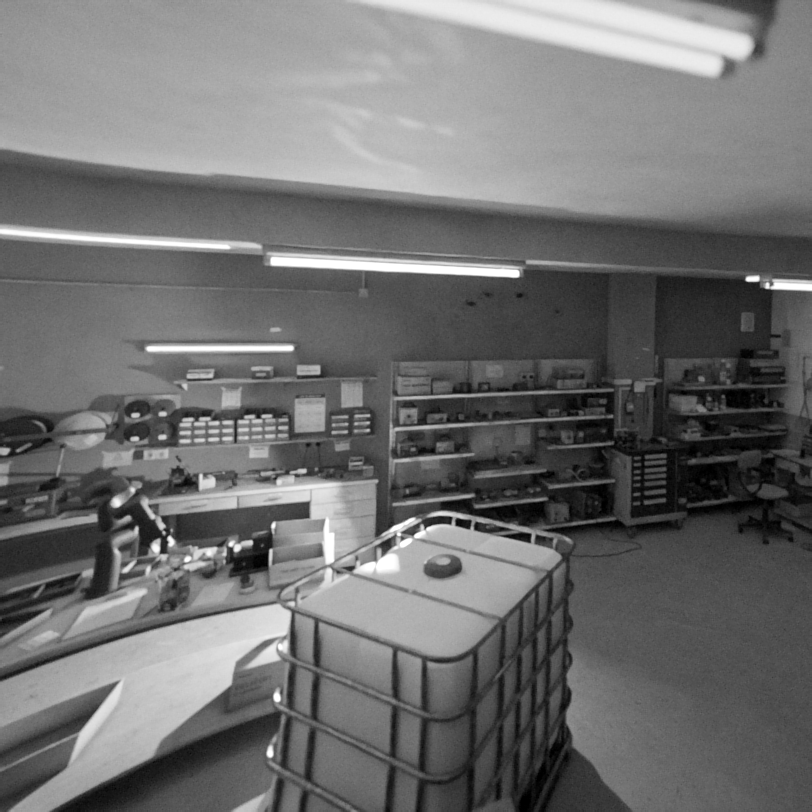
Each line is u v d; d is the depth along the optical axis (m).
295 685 2.396
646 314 6.532
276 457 5.322
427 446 5.808
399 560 2.896
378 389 5.646
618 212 2.606
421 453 5.553
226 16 0.930
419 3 0.730
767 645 4.095
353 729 2.249
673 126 1.410
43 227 2.131
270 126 1.484
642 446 6.221
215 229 2.320
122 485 3.052
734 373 7.255
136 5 0.928
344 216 2.501
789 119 1.346
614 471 6.214
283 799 2.399
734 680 3.699
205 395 5.096
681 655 3.948
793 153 1.625
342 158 1.785
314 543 3.467
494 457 5.927
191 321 5.043
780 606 4.644
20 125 1.623
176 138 1.616
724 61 0.905
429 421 5.484
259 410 5.260
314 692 2.322
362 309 5.572
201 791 2.995
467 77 1.142
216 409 5.131
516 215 2.742
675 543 5.862
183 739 3.031
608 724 3.282
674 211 2.560
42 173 2.130
